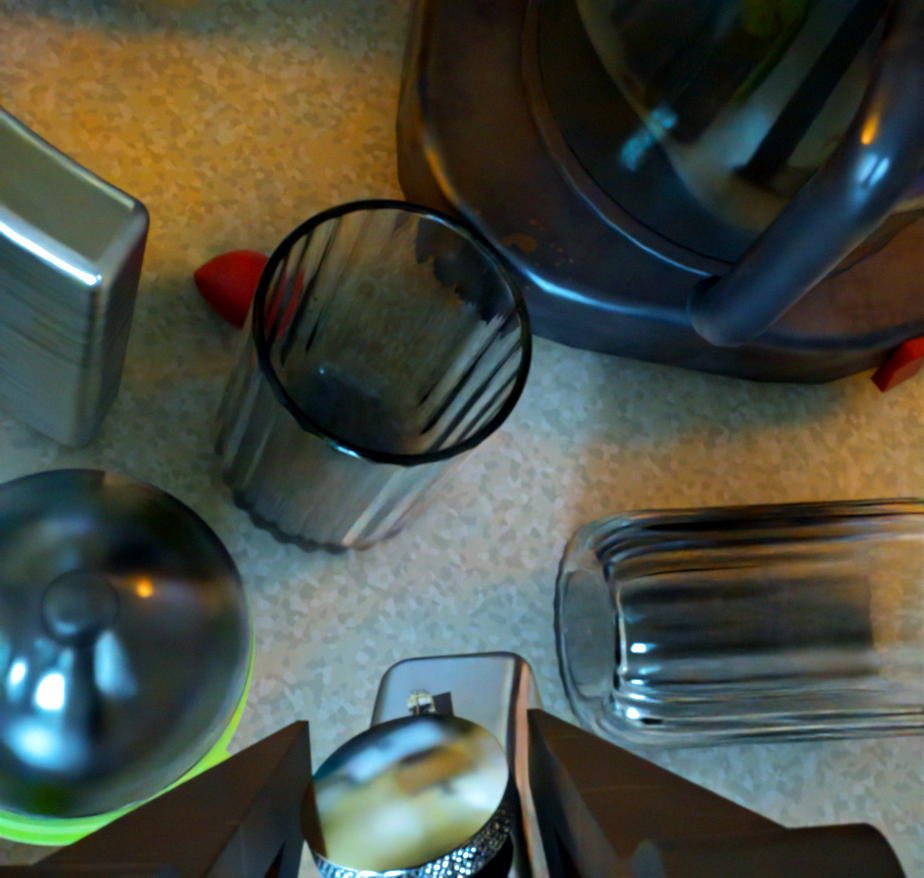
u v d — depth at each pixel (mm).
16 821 313
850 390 508
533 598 461
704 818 160
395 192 491
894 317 470
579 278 449
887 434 506
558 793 183
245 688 331
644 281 454
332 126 492
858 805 466
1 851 407
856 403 507
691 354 473
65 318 344
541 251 449
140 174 472
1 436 438
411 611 451
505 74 463
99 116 475
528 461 474
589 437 481
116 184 469
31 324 356
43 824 314
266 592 443
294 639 441
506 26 468
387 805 180
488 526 464
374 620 448
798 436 498
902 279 475
